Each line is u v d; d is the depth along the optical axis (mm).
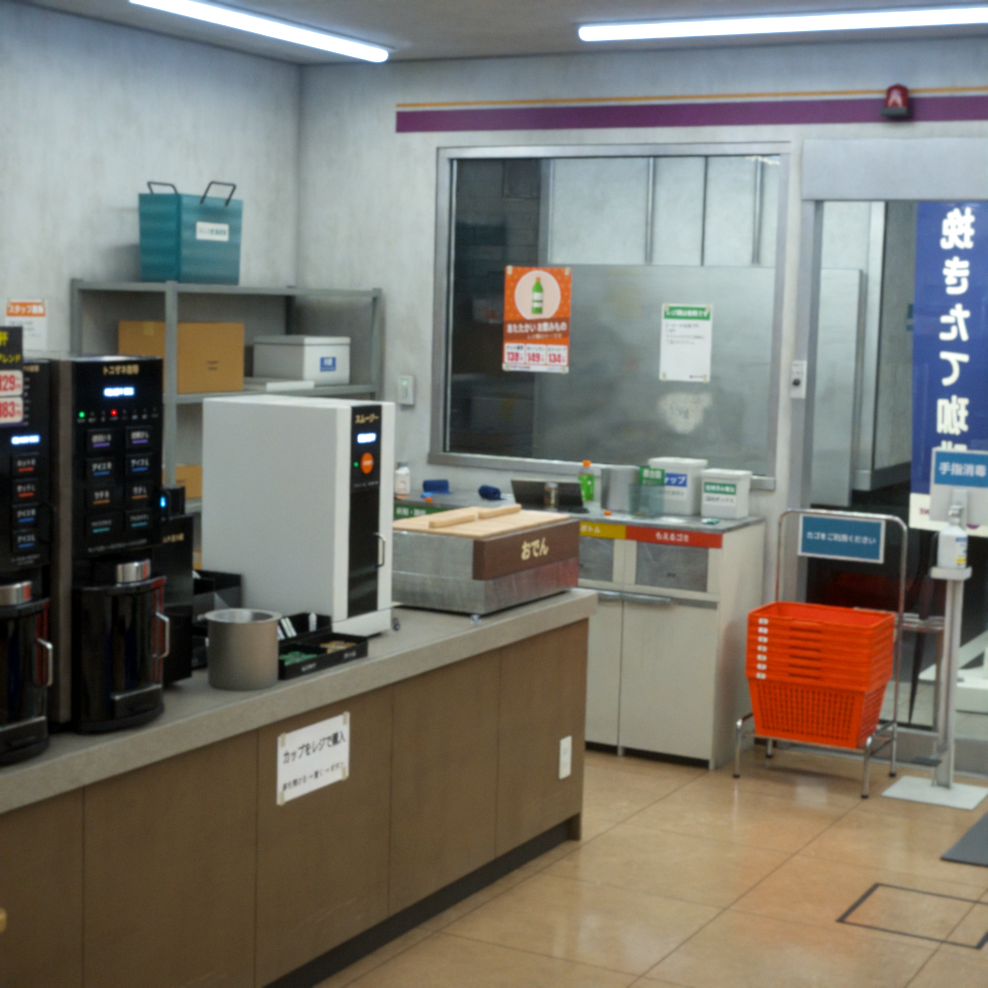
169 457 6396
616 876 5329
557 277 7265
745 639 6764
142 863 3728
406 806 4683
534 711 5311
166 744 3723
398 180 7527
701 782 6403
